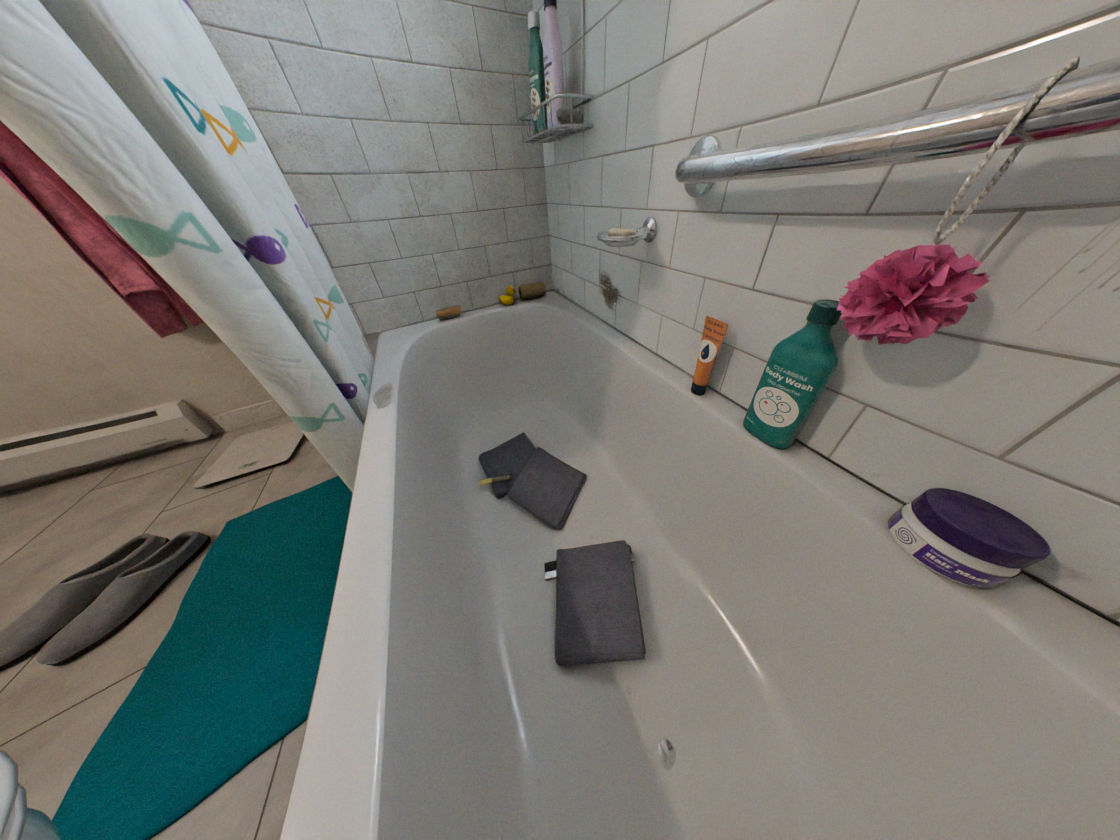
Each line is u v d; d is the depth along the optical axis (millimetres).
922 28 294
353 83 728
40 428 1215
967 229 297
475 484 920
